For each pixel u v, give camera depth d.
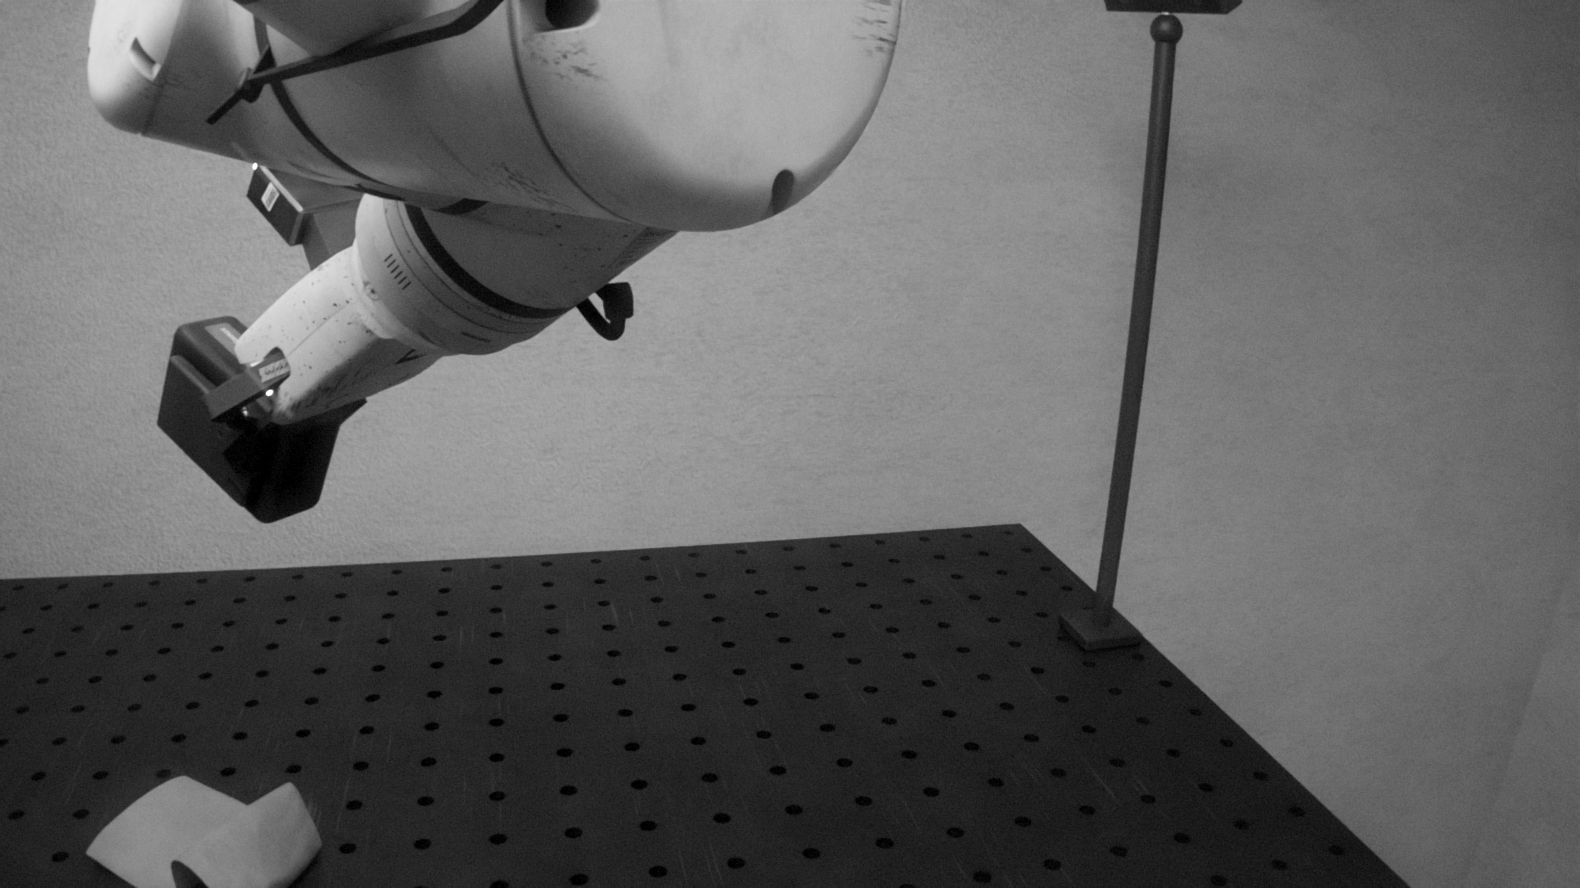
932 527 1.327
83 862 0.647
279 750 0.799
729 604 1.081
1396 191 1.351
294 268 1.053
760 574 1.149
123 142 0.969
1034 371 1.296
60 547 1.070
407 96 0.212
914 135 1.172
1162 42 0.869
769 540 1.278
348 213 0.514
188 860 0.599
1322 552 1.505
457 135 0.210
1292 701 1.583
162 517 1.092
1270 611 1.512
